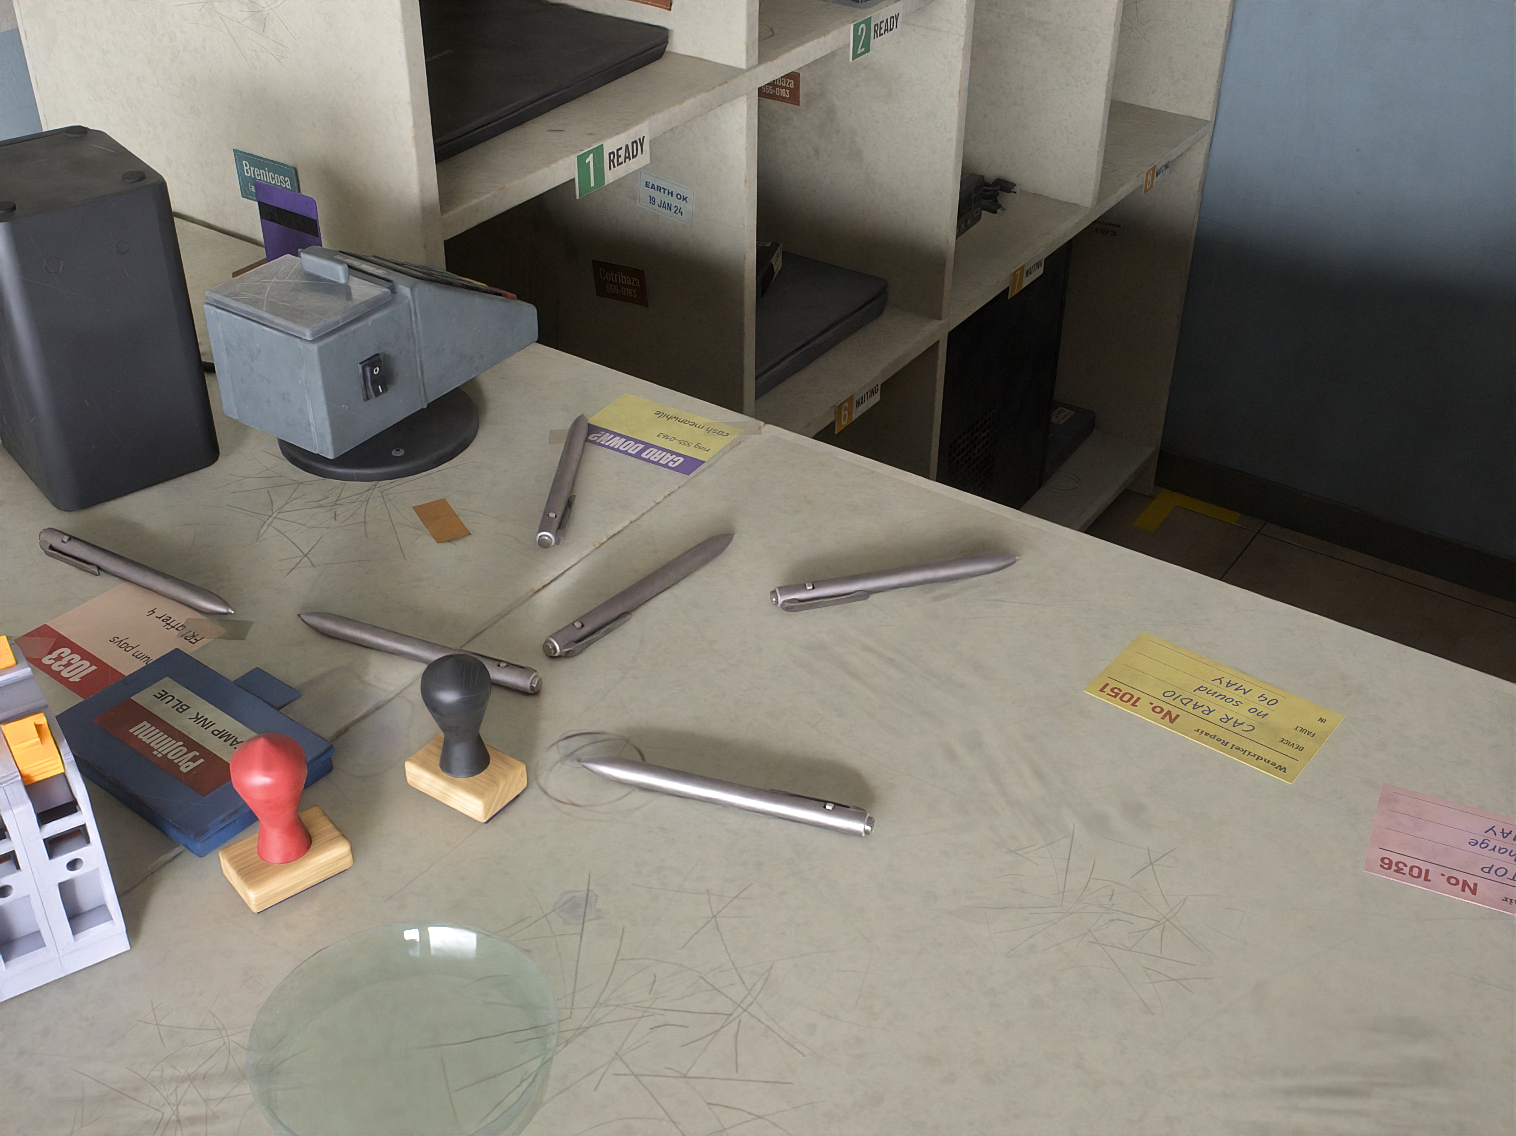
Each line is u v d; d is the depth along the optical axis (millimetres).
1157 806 744
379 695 800
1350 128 2325
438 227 1135
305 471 962
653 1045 634
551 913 688
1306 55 2312
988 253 2008
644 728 783
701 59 1404
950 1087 620
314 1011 645
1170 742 779
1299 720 792
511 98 1259
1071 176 2117
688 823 732
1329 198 2387
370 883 700
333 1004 648
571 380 1055
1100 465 2638
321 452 917
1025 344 2312
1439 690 813
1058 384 2730
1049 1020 646
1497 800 750
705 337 1549
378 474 953
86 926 651
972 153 2181
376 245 1158
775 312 1790
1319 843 726
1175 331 2568
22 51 1302
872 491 953
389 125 1095
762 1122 606
